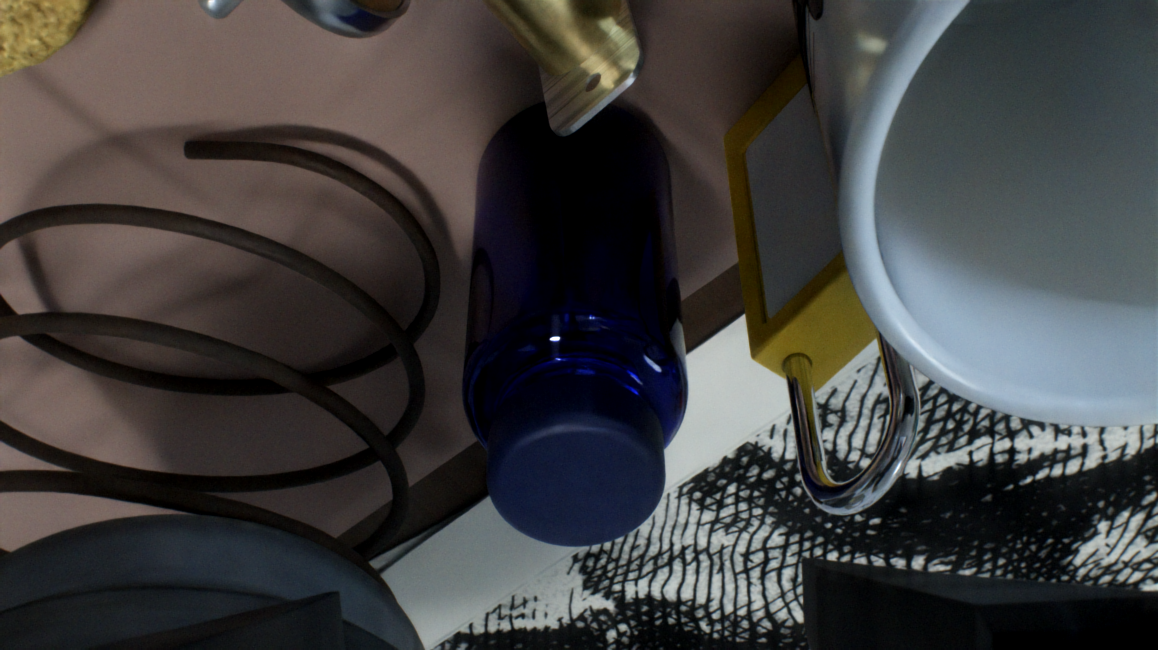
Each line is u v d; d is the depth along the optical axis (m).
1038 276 0.284
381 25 0.295
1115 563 0.487
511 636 0.518
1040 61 0.330
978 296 0.274
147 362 0.435
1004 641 0.144
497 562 0.492
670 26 0.361
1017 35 0.338
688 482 0.465
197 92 0.375
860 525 0.477
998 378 0.259
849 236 0.234
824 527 0.478
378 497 0.475
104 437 0.457
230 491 0.425
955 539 0.481
